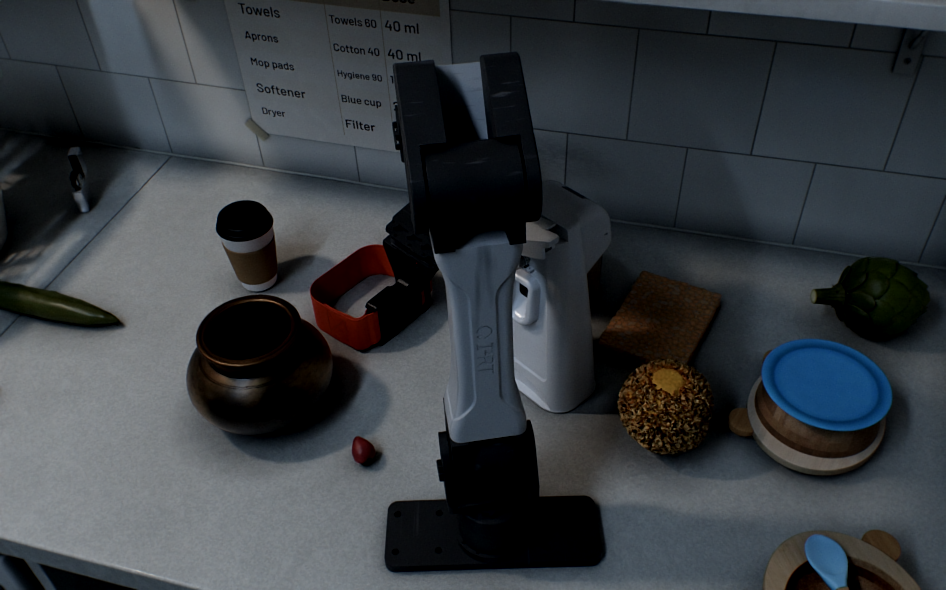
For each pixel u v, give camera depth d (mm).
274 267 1095
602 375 990
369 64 1134
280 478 898
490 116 628
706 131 1071
